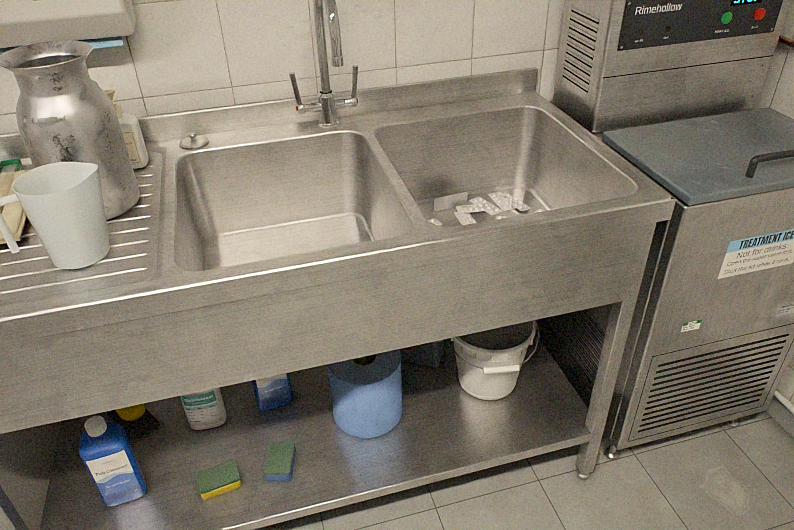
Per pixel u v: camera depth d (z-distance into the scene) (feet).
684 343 4.939
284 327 3.704
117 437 4.562
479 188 5.540
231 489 4.960
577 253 4.012
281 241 5.003
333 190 5.169
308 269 3.494
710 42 4.860
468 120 5.170
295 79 4.747
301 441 5.341
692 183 4.202
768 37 4.980
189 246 4.229
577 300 4.259
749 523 5.330
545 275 4.044
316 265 3.493
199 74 4.725
